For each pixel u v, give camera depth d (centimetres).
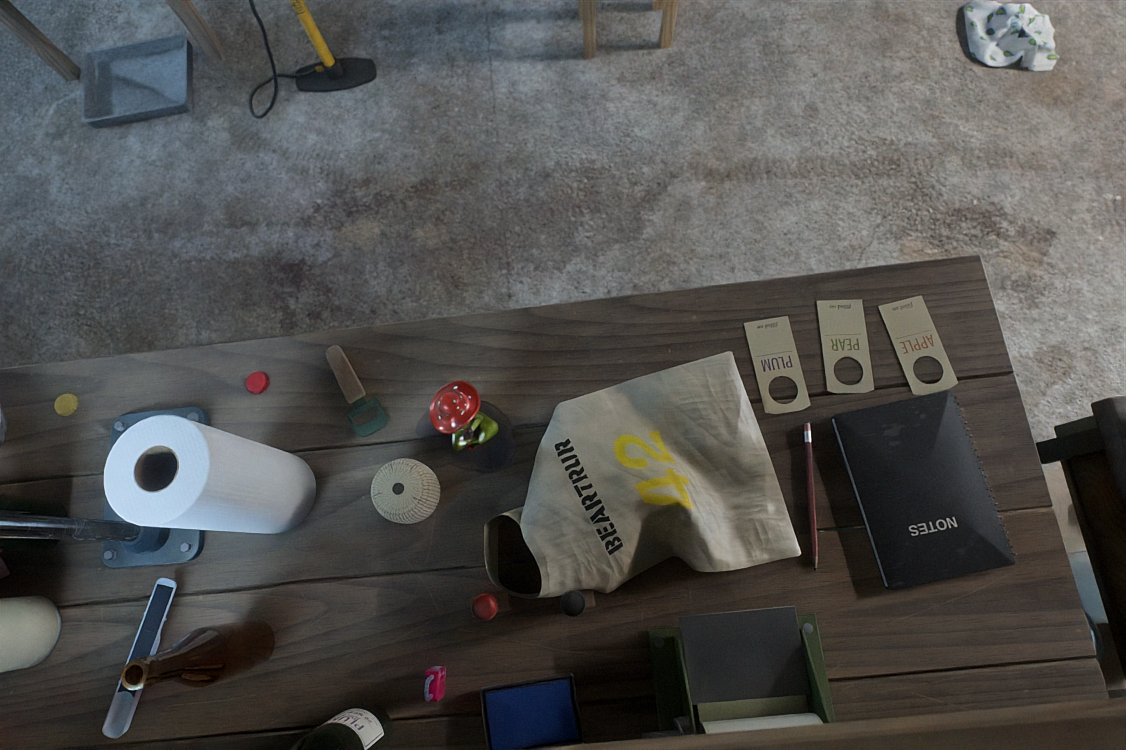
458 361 84.4
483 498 79.7
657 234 179.6
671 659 73.0
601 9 199.9
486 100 194.6
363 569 78.6
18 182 199.1
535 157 188.5
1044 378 162.3
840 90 186.9
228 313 182.8
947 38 188.7
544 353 83.9
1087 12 187.6
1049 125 179.5
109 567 79.6
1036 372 162.8
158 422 60.1
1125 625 84.3
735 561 73.7
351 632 76.8
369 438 82.7
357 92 198.6
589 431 78.0
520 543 78.0
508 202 185.4
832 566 74.9
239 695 76.0
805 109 186.1
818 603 74.0
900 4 192.7
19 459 85.3
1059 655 71.0
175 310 184.2
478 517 79.2
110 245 191.1
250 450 67.6
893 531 74.3
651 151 186.3
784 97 187.6
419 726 73.7
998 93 183.1
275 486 70.9
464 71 197.7
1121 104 179.5
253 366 86.3
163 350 87.8
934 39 188.9
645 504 72.6
